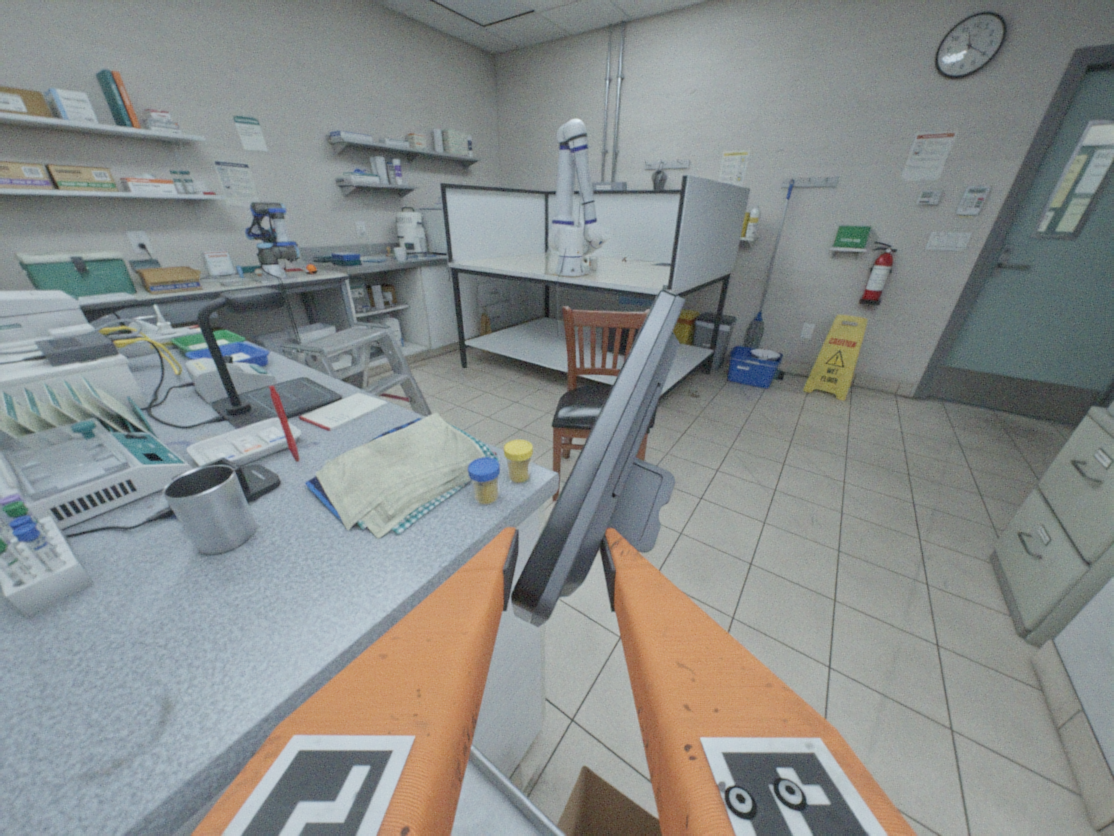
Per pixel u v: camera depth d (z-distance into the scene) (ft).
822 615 4.699
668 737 0.187
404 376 6.572
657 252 11.368
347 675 0.218
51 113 6.723
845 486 6.945
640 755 3.459
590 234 8.521
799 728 0.186
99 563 1.588
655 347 0.525
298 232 10.152
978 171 8.378
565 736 3.575
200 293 7.152
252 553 1.647
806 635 4.472
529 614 0.390
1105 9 6.897
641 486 0.673
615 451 0.442
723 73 10.174
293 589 1.496
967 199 8.555
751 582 5.102
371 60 10.451
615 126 11.940
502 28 11.457
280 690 1.183
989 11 7.572
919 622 4.638
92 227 7.411
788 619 4.645
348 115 10.360
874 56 8.609
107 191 7.012
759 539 5.789
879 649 4.341
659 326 0.544
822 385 10.379
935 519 6.225
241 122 8.701
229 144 8.642
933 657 4.272
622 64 11.389
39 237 6.962
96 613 1.395
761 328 11.606
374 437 2.492
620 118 11.946
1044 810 3.181
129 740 1.067
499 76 13.626
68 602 1.431
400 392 10.164
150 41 7.377
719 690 0.209
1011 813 3.162
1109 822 3.007
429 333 11.962
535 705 3.056
